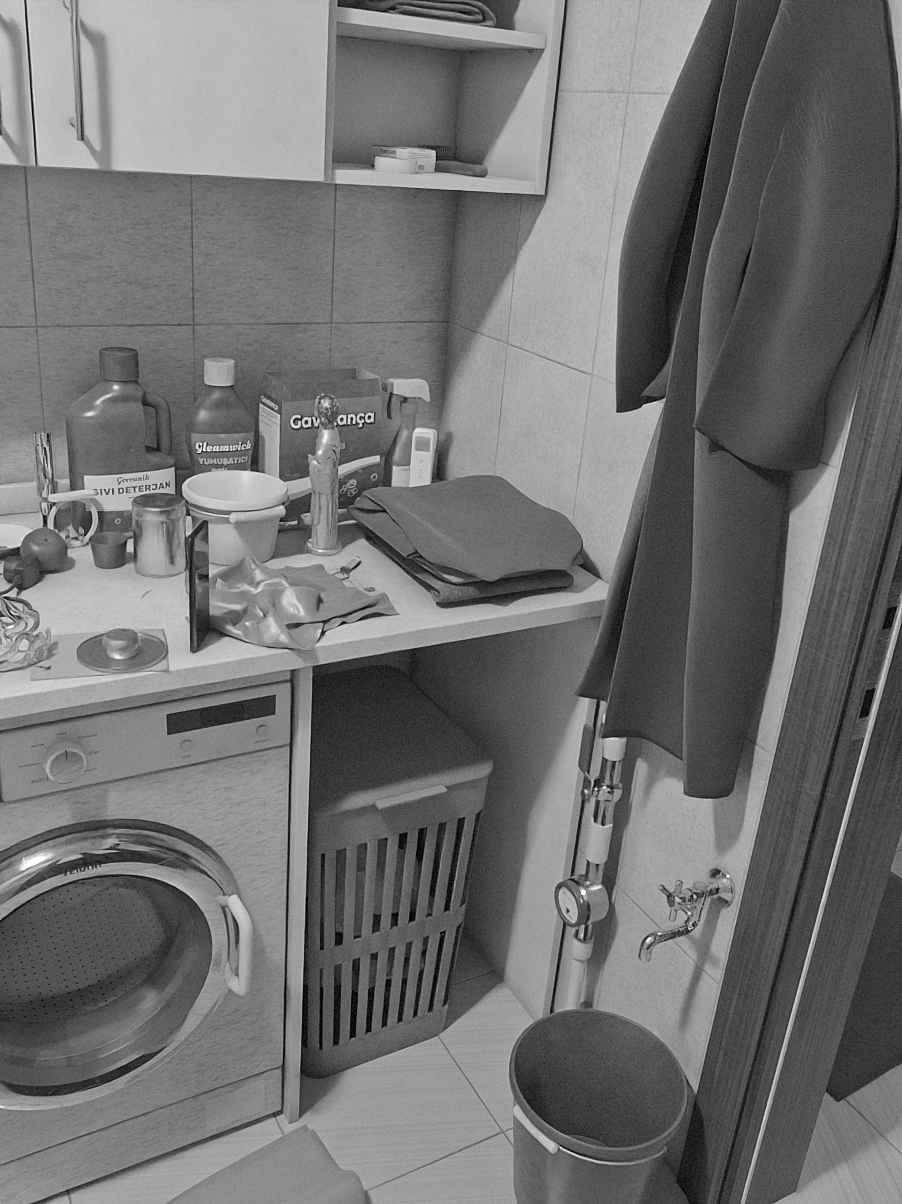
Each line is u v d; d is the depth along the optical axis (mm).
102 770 1389
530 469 1870
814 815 1387
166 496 1593
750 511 1334
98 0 1298
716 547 1367
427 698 1961
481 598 1594
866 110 1153
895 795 1434
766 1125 1619
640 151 1520
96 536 1615
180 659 1357
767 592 1368
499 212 1849
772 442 1281
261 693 1462
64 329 1719
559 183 1692
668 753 1643
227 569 1545
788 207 1231
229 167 1445
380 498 1688
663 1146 1563
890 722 1360
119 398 1642
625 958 1814
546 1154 1563
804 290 1224
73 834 1393
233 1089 1733
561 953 1991
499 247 1863
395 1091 1879
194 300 1800
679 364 1350
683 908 1514
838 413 1281
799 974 1493
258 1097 1767
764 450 1292
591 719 1778
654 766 1677
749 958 1523
